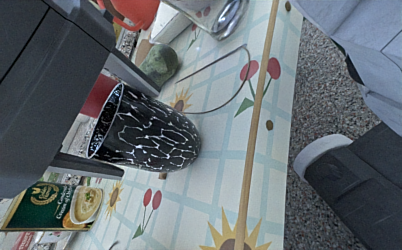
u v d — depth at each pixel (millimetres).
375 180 552
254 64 207
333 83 916
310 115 939
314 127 906
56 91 113
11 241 751
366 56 175
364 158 601
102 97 238
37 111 108
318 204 798
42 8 107
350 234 709
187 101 294
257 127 180
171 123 188
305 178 683
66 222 384
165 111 190
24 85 105
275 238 169
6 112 102
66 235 468
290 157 939
